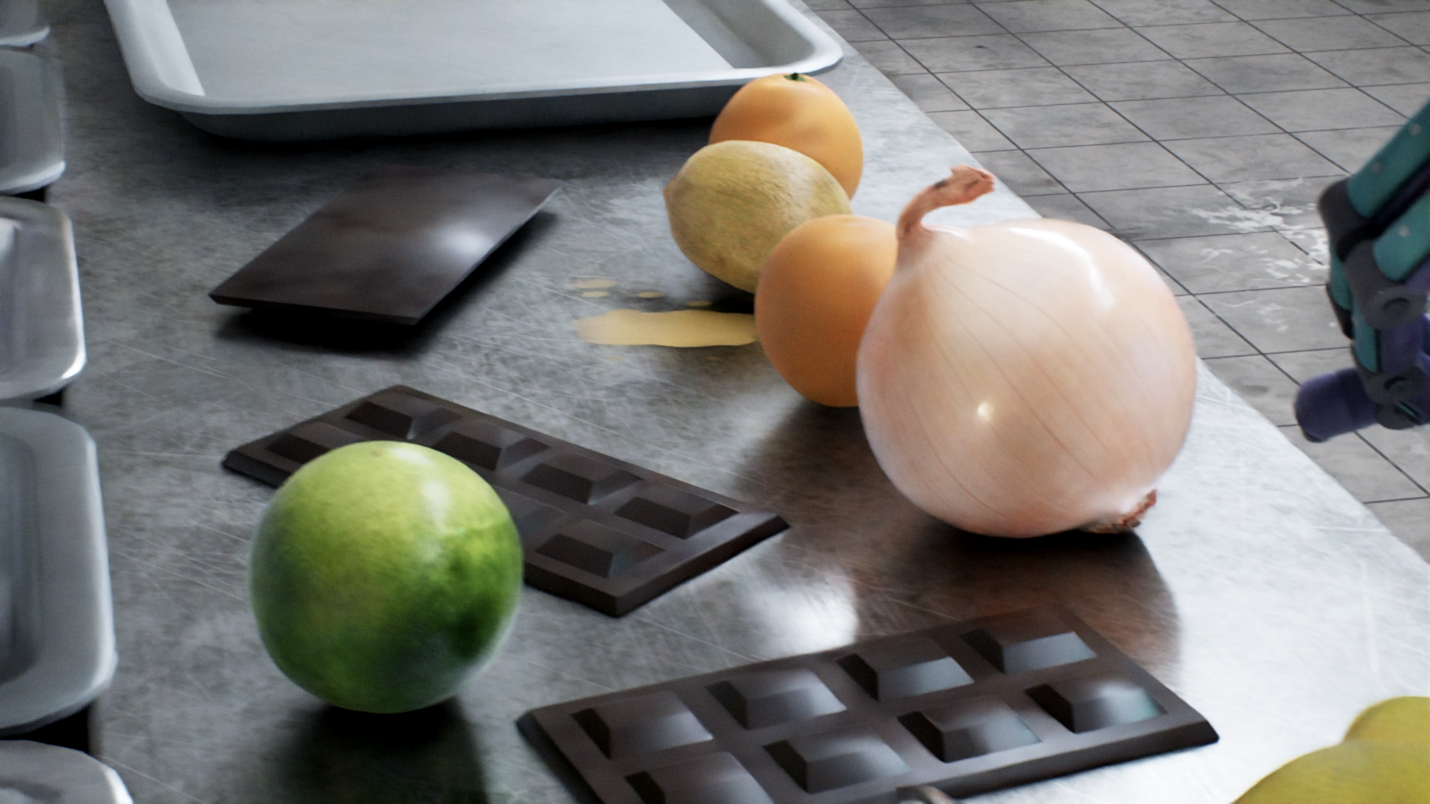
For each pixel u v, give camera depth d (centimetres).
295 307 78.1
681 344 77.6
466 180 88.8
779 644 60.8
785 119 83.5
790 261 71.2
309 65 102.8
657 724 56.0
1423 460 285.7
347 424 71.0
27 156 91.8
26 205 87.1
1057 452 62.2
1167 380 63.0
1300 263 342.0
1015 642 59.5
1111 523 65.6
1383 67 427.0
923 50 432.8
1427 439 290.9
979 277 63.0
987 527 64.3
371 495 55.1
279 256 81.7
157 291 81.0
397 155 93.7
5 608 71.1
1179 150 385.4
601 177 91.9
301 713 57.6
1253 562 65.2
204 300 80.3
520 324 79.0
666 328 78.7
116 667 59.4
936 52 431.8
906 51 432.1
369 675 55.2
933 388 62.6
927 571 64.4
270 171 91.8
